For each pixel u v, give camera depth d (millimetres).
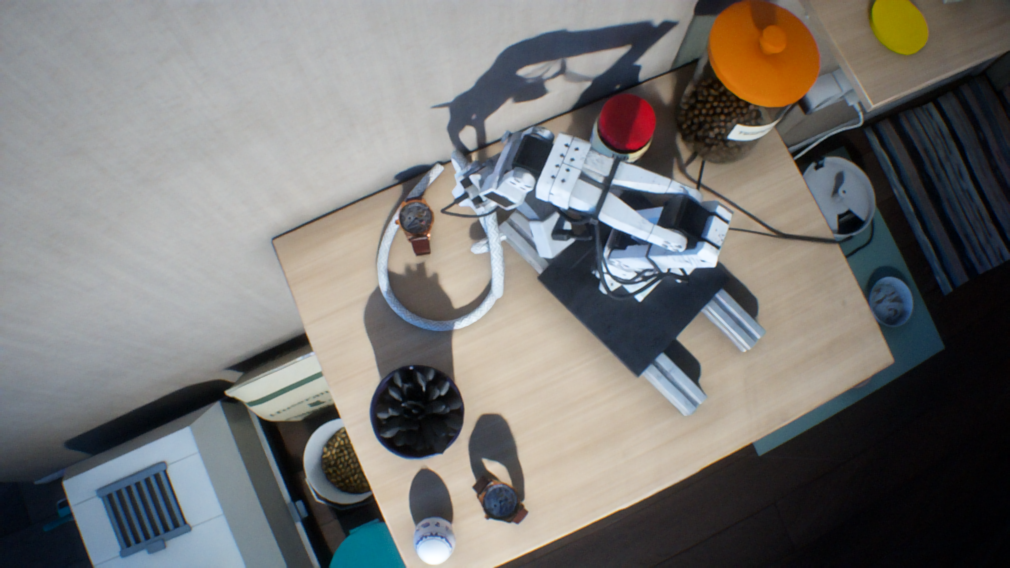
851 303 901
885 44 821
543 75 819
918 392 1732
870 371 884
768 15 754
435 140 861
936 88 1894
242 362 1441
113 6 421
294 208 863
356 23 573
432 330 891
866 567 1645
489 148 937
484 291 901
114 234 706
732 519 1672
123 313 912
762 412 873
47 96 464
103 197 630
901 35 818
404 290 900
